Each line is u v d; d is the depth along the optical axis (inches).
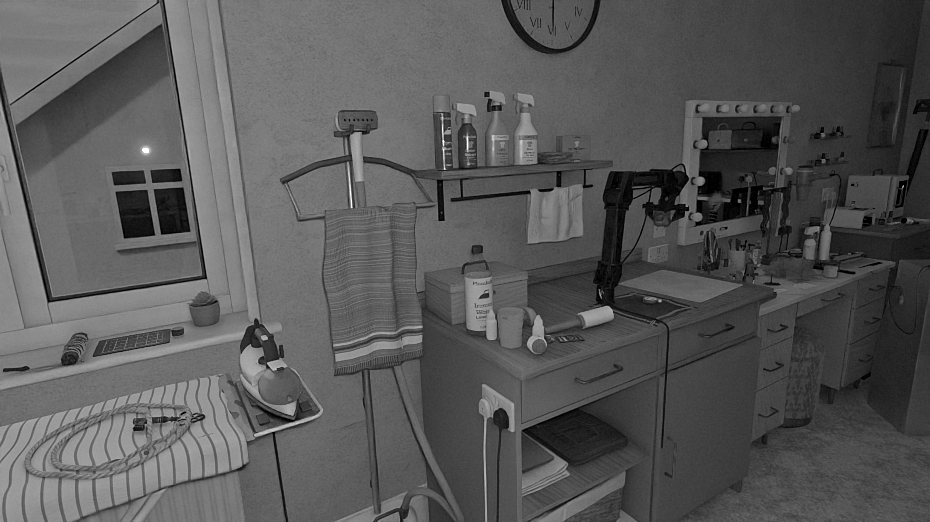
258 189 58.42
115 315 59.01
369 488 73.31
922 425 96.76
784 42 109.41
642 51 87.26
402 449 75.18
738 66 102.28
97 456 38.78
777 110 106.60
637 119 89.49
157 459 38.67
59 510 35.53
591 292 75.82
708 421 73.00
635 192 92.50
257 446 63.54
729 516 78.60
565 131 81.23
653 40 88.21
